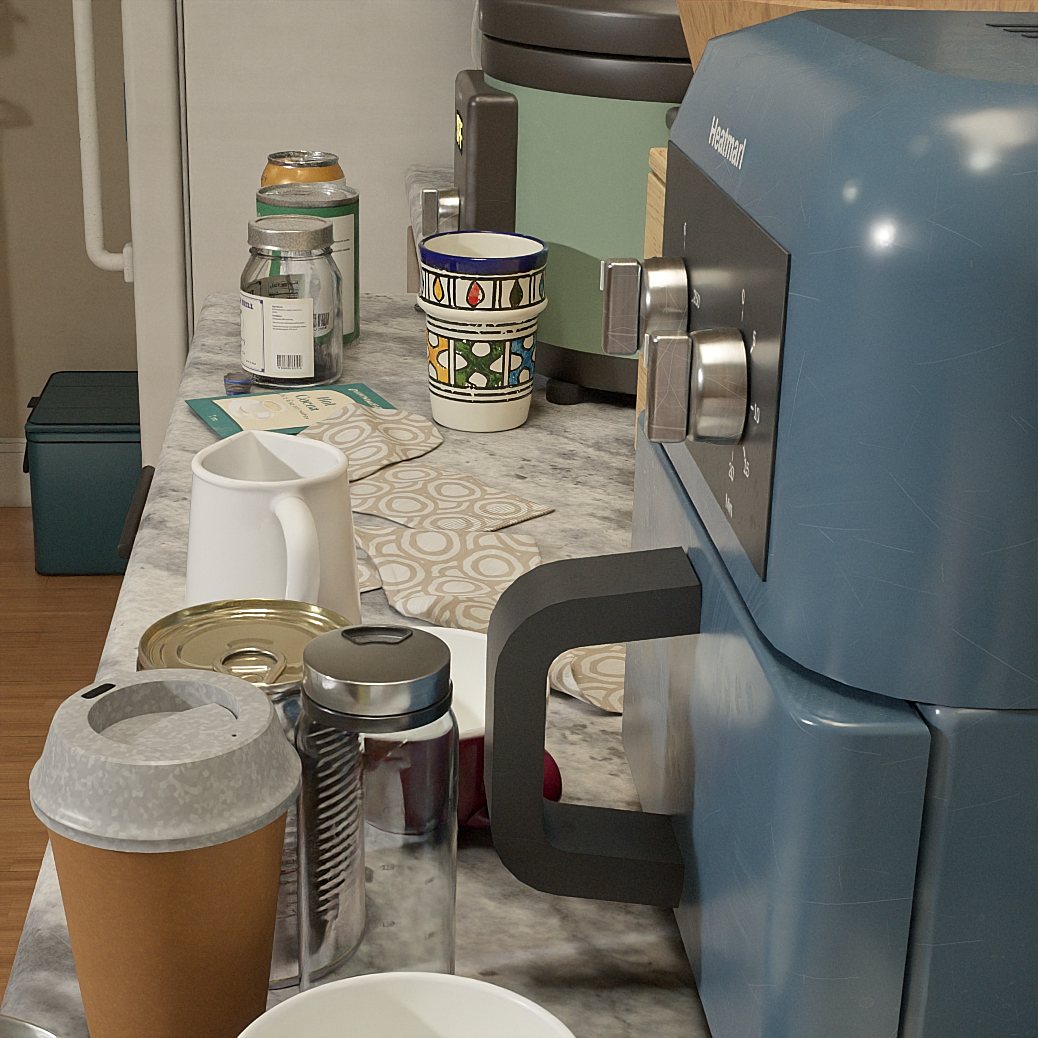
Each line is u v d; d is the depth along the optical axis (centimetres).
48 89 342.9
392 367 133.6
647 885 59.3
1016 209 41.2
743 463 50.2
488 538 98.9
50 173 348.1
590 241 121.1
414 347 138.9
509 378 118.3
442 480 109.2
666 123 115.6
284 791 52.7
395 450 113.6
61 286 355.6
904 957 46.9
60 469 328.2
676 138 60.5
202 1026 53.9
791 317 45.4
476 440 118.1
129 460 328.8
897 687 45.0
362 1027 53.3
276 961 61.5
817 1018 47.4
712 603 54.5
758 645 49.0
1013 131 41.7
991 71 45.7
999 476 42.7
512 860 58.6
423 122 217.6
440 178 206.8
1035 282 41.2
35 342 358.9
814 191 44.8
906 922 46.5
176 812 50.5
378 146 218.1
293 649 61.7
